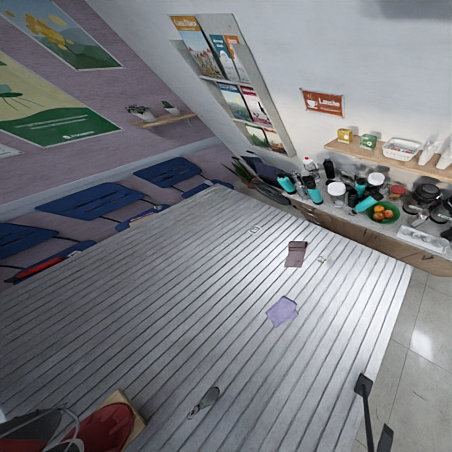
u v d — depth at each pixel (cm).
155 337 66.1
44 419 35.8
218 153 188.9
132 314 71.2
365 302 77.4
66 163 110.6
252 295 77.9
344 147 79.1
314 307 76.1
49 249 123.2
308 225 109.1
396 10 44.6
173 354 62.8
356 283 83.3
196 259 89.4
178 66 104.2
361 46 54.8
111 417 51.0
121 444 47.9
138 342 64.9
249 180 217.0
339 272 86.9
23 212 106.2
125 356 62.0
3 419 51.4
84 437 45.5
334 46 58.1
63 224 122.6
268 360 62.5
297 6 52.9
